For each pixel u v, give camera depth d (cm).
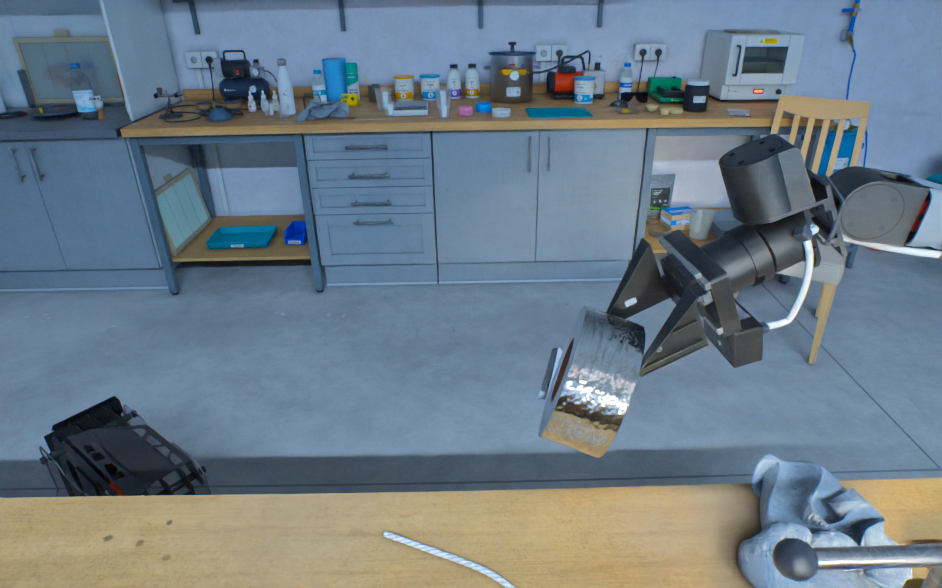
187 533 72.8
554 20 330.7
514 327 289.2
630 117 284.5
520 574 67.2
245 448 216.3
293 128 280.0
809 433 218.7
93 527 73.7
